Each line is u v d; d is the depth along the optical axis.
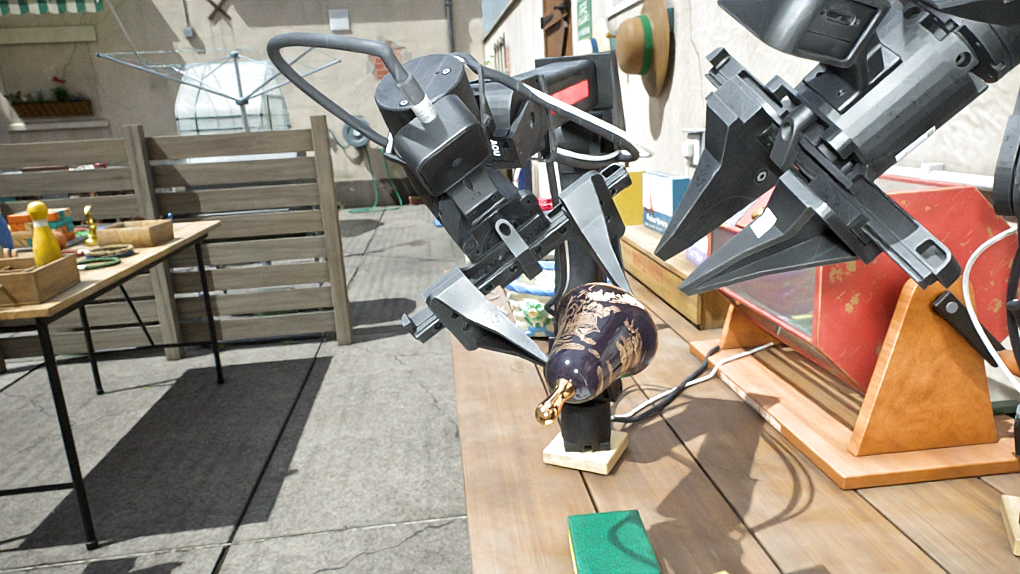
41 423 2.941
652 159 2.493
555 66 0.695
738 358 1.108
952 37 0.286
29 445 2.740
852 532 0.689
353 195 9.264
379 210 8.884
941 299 0.742
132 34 8.521
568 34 3.817
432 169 0.403
